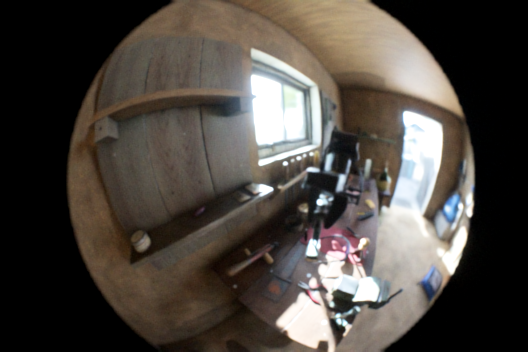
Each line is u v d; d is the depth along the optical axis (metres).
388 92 1.112
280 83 0.729
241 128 0.444
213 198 0.417
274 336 0.444
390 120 1.316
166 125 0.245
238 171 0.479
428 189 1.067
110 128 0.084
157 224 0.265
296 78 0.778
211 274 0.468
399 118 1.166
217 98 0.282
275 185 0.659
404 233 1.081
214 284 0.486
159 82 0.177
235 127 0.424
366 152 1.850
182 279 0.344
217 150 0.393
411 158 2.449
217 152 0.395
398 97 1.010
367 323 0.304
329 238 0.556
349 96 1.666
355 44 0.424
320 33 0.427
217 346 0.264
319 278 0.370
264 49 0.415
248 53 0.368
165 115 0.233
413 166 2.505
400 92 0.890
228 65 0.316
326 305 0.254
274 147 0.749
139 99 0.115
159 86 0.183
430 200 0.963
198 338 0.286
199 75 0.266
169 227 0.272
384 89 1.088
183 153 0.307
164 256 0.277
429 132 0.986
